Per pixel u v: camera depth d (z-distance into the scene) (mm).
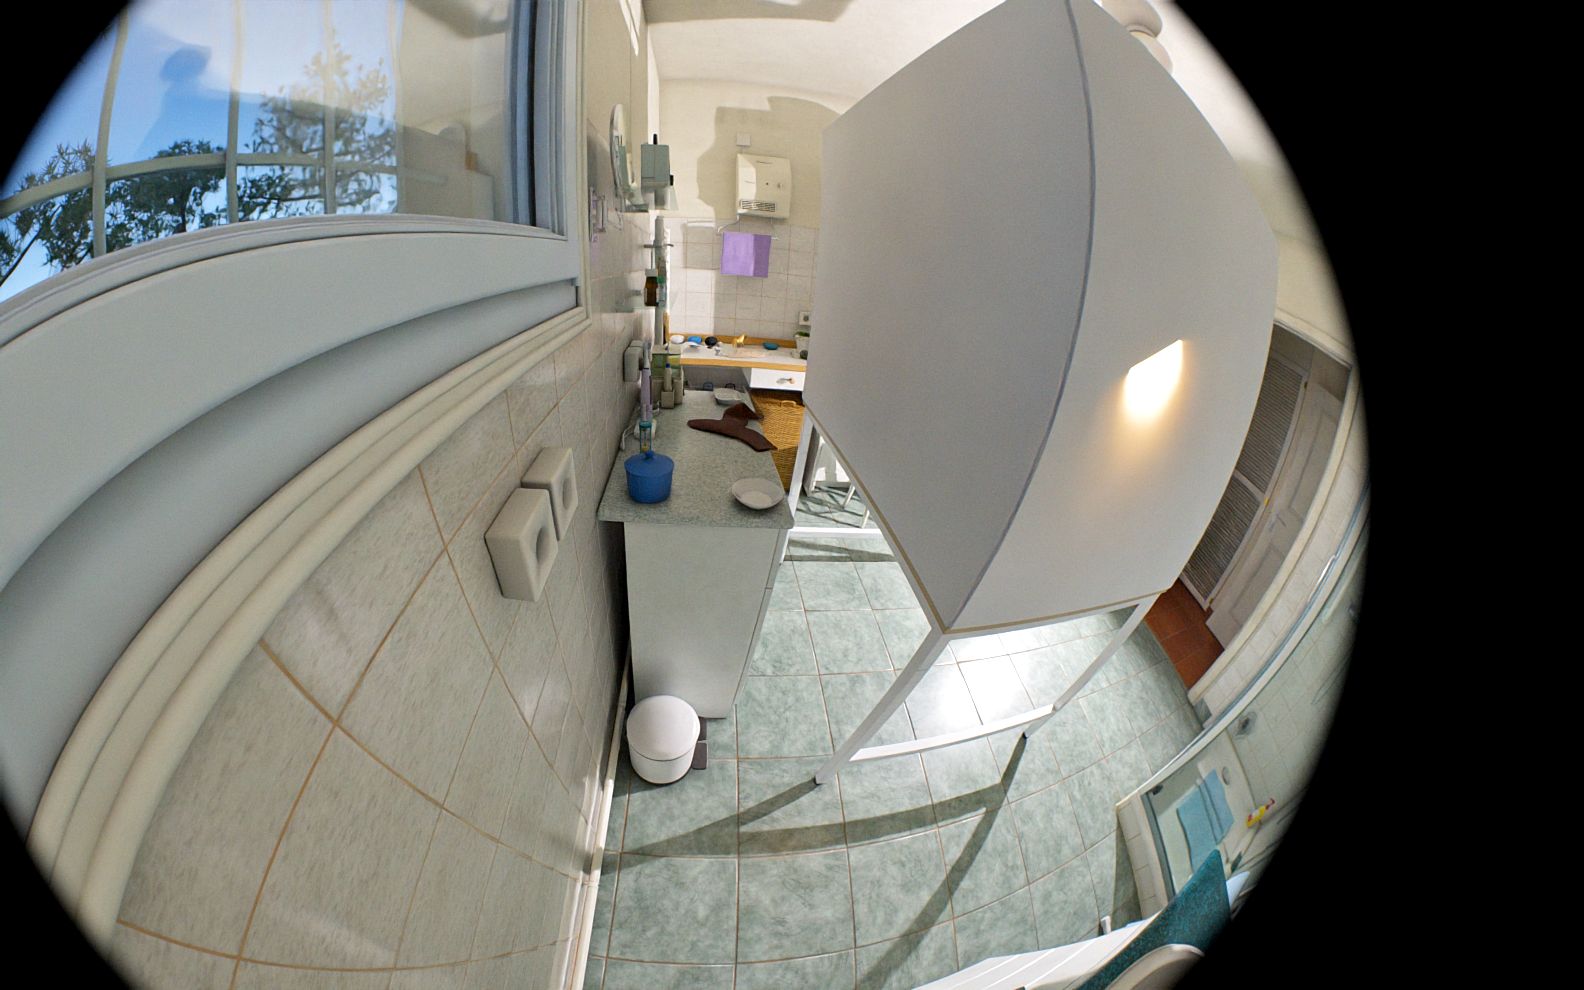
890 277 722
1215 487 297
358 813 145
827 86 1332
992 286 408
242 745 88
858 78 1151
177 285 51
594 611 829
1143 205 144
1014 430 405
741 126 1636
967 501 518
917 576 663
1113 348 262
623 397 1091
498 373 317
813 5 656
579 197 467
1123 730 745
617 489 873
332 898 97
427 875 186
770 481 848
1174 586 1274
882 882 680
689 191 1896
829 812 912
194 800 53
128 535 52
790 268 2076
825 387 1208
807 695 1290
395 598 214
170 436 68
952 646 1383
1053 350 313
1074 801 632
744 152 1727
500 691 364
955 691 1198
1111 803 529
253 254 77
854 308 938
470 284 233
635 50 790
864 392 917
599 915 684
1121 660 1034
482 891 255
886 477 807
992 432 454
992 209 358
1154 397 271
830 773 934
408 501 229
